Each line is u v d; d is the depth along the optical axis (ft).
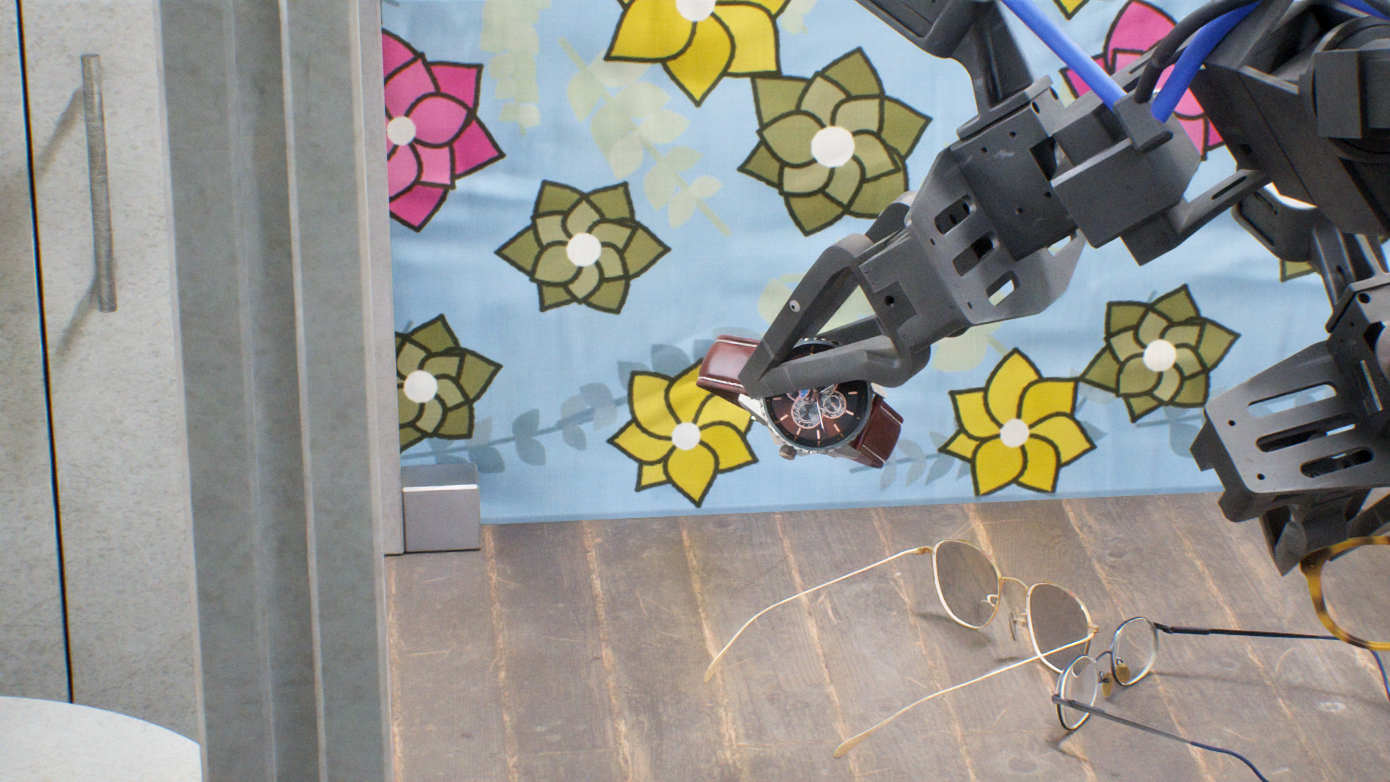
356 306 2.498
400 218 6.282
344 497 2.541
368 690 2.588
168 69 2.436
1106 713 5.489
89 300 8.046
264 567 2.584
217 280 2.484
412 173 6.259
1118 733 5.607
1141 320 6.452
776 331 4.346
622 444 6.446
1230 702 5.708
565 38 6.206
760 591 6.163
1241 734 5.597
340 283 2.492
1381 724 5.623
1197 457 4.715
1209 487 6.563
